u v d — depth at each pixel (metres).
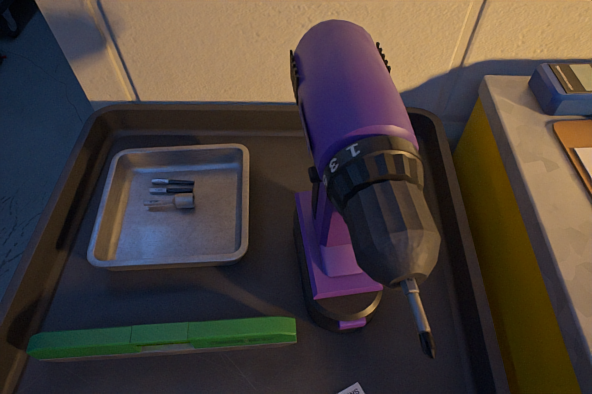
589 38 0.445
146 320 0.386
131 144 0.520
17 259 1.360
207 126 0.525
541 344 0.351
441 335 0.376
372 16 0.432
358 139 0.210
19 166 1.601
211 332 0.339
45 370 0.360
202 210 0.454
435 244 0.188
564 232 0.344
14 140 1.685
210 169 0.489
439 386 0.350
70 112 1.780
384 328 0.380
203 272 0.415
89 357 0.357
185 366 0.362
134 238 0.434
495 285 0.441
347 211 0.208
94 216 0.456
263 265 0.419
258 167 0.495
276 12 0.432
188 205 0.448
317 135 0.227
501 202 0.431
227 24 0.444
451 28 0.440
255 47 0.467
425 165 0.494
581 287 0.315
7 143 1.675
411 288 0.184
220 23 0.444
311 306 0.360
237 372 0.359
